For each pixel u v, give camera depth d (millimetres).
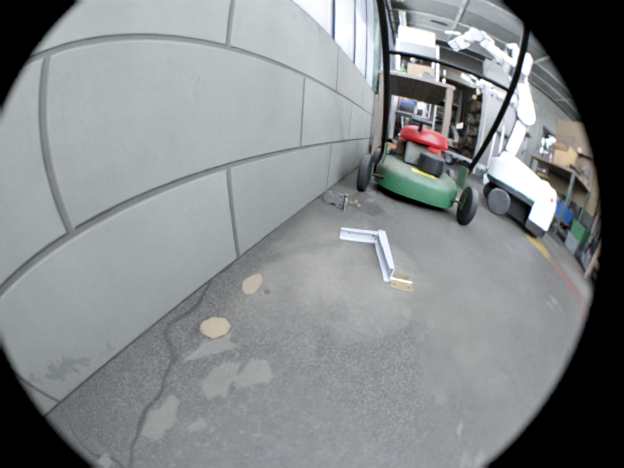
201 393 164
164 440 88
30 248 59
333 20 415
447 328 238
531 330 140
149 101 144
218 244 332
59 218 93
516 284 281
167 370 179
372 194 778
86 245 128
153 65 123
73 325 107
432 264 394
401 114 2032
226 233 343
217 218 311
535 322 149
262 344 241
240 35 189
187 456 79
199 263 303
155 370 173
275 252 425
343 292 332
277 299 316
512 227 632
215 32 156
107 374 133
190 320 260
